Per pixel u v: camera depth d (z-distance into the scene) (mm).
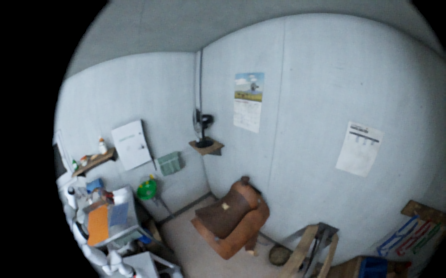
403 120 270
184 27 455
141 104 783
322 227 743
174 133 1240
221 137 1185
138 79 650
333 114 519
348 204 576
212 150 1079
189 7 263
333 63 424
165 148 1179
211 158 1502
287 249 1188
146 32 295
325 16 315
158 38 453
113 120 531
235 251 678
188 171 1557
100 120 379
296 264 490
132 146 717
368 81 347
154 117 963
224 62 844
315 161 660
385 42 188
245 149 1009
